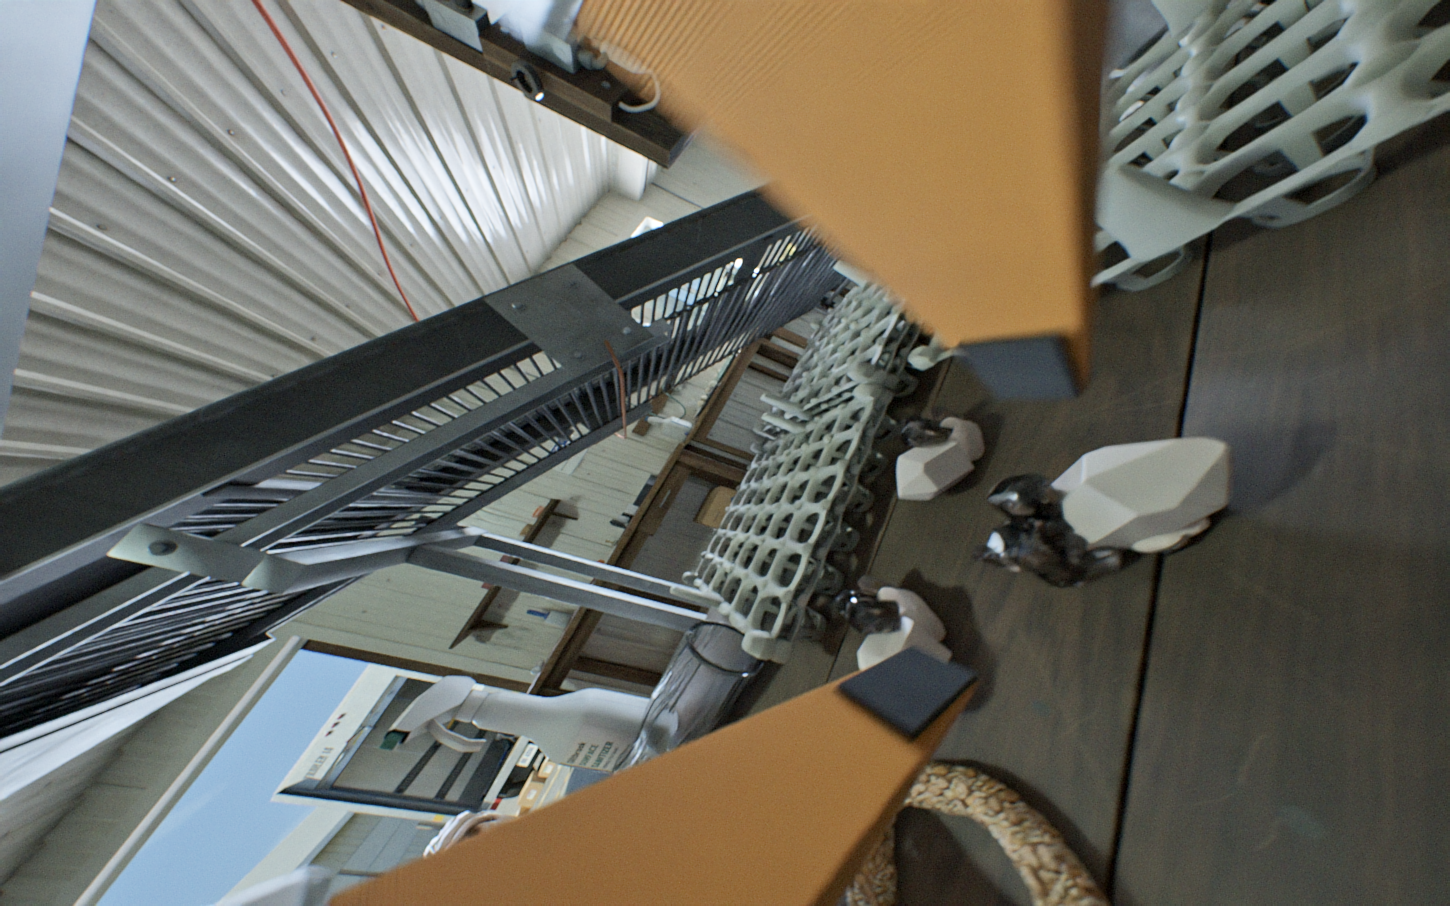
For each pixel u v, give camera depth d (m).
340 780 4.432
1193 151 0.189
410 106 1.293
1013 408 0.247
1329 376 0.129
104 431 1.053
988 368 0.063
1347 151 0.131
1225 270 0.177
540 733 0.398
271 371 1.364
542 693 1.721
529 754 4.765
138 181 0.870
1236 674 0.113
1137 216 0.165
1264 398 0.141
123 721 0.579
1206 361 0.164
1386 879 0.081
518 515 2.256
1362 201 0.147
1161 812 0.111
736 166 3.132
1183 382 0.168
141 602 0.354
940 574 0.227
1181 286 0.192
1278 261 0.160
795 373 0.646
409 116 1.308
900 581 0.252
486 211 1.854
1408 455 0.107
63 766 1.480
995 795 0.137
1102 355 0.210
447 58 1.298
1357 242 0.141
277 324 1.296
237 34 0.882
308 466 1.740
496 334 0.443
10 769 0.473
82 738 0.534
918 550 0.253
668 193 2.894
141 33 0.771
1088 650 0.146
